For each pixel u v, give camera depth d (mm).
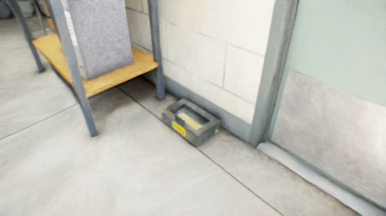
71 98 1347
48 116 1216
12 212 795
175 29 1121
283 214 791
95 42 1011
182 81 1249
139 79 1518
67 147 1040
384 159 715
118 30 1068
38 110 1258
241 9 815
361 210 791
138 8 1281
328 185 872
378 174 745
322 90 776
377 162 732
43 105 1295
